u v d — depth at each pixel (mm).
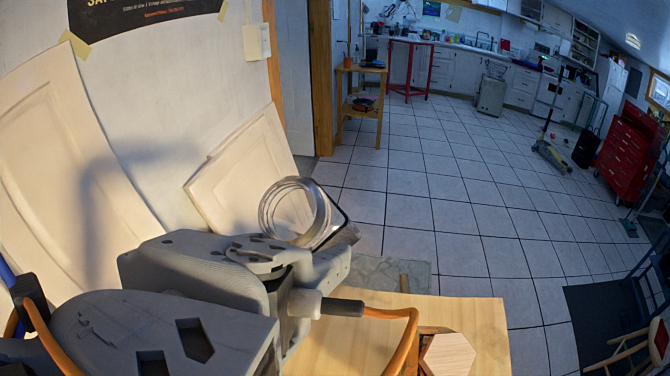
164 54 346
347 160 2024
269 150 777
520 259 1169
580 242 1183
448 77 3393
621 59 1752
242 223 619
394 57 3411
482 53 2959
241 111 676
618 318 619
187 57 411
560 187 1710
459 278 1127
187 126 465
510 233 1337
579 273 990
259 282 58
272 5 666
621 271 869
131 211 277
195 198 471
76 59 168
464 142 2320
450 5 3041
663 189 999
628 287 738
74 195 184
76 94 173
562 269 1050
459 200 1611
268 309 58
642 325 407
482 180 1799
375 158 2047
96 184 221
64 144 167
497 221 1430
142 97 325
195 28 403
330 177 1839
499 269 1138
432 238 1355
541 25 2460
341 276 115
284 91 1733
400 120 2714
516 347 769
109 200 241
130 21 239
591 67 2476
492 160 2051
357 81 3478
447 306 325
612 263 954
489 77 2757
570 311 816
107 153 236
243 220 624
